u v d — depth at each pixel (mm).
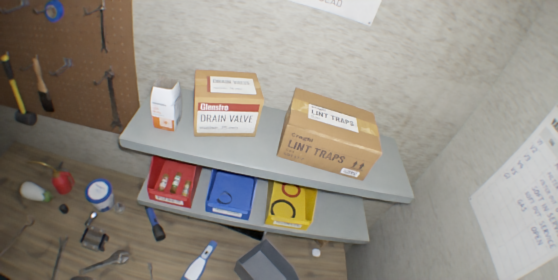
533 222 447
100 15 557
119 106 776
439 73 660
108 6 542
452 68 643
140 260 838
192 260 899
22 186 779
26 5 500
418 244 886
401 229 1020
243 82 627
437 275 739
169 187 808
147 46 653
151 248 883
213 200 820
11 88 715
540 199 442
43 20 547
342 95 743
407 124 800
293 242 1058
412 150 880
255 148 652
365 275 1197
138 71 710
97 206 872
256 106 607
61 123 873
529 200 474
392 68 668
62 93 738
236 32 627
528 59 518
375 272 1119
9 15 512
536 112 489
